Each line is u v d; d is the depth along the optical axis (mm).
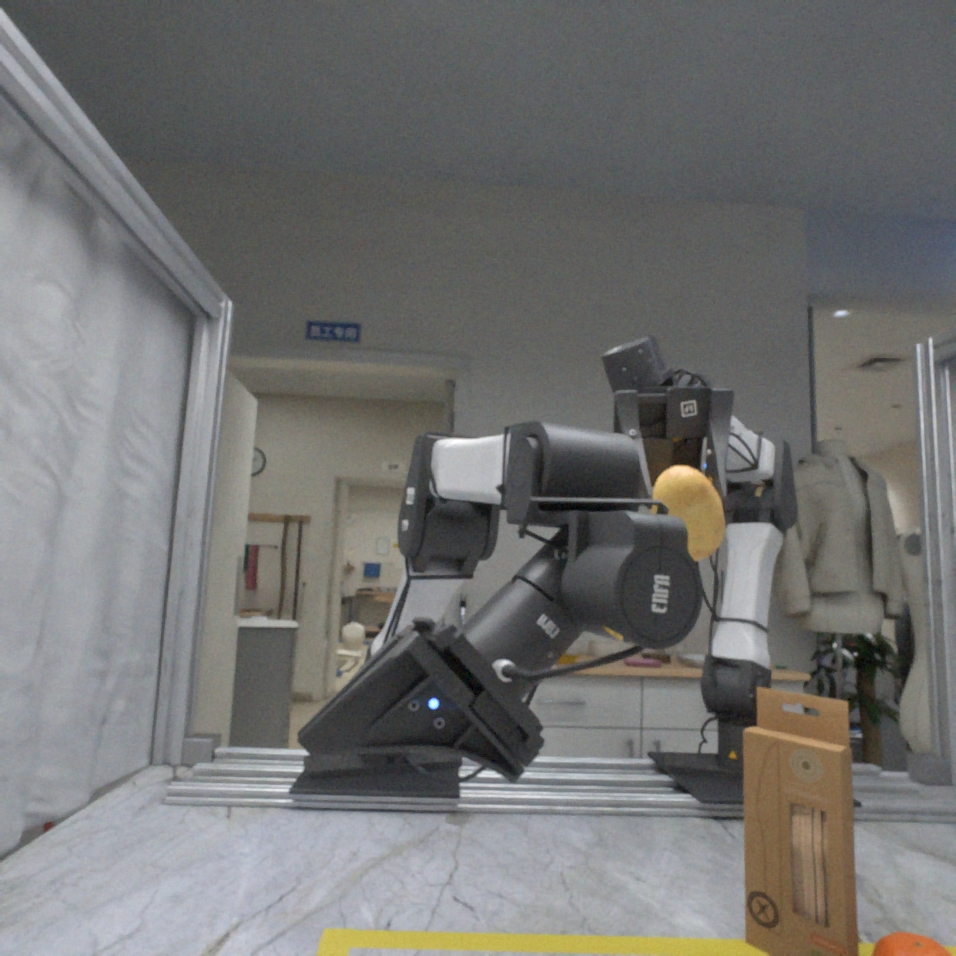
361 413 5873
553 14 1930
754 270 2809
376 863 574
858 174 2612
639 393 673
